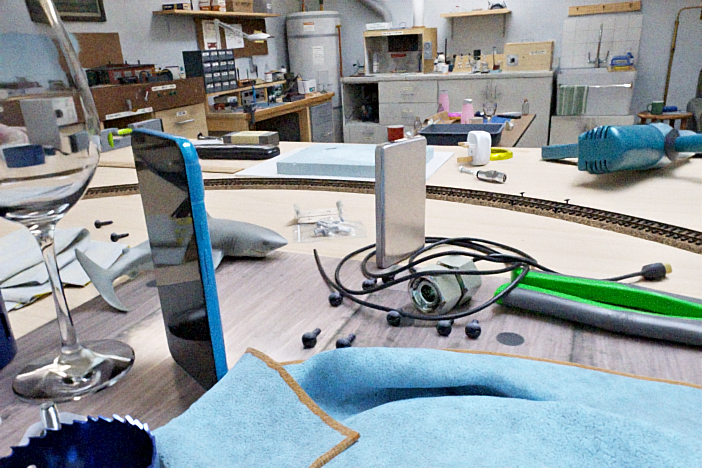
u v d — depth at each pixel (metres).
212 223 0.509
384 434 0.249
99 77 3.262
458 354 0.288
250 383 0.285
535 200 0.634
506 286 0.399
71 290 0.477
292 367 0.340
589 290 0.402
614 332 0.366
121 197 0.770
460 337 0.368
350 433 0.250
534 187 0.712
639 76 4.793
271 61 5.406
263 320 0.405
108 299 0.433
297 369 0.290
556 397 0.261
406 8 5.373
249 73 5.079
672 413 0.279
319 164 0.809
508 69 4.644
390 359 0.287
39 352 0.379
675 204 0.616
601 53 4.843
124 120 3.288
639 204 0.623
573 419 0.244
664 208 0.605
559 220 0.585
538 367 0.328
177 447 0.236
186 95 3.399
